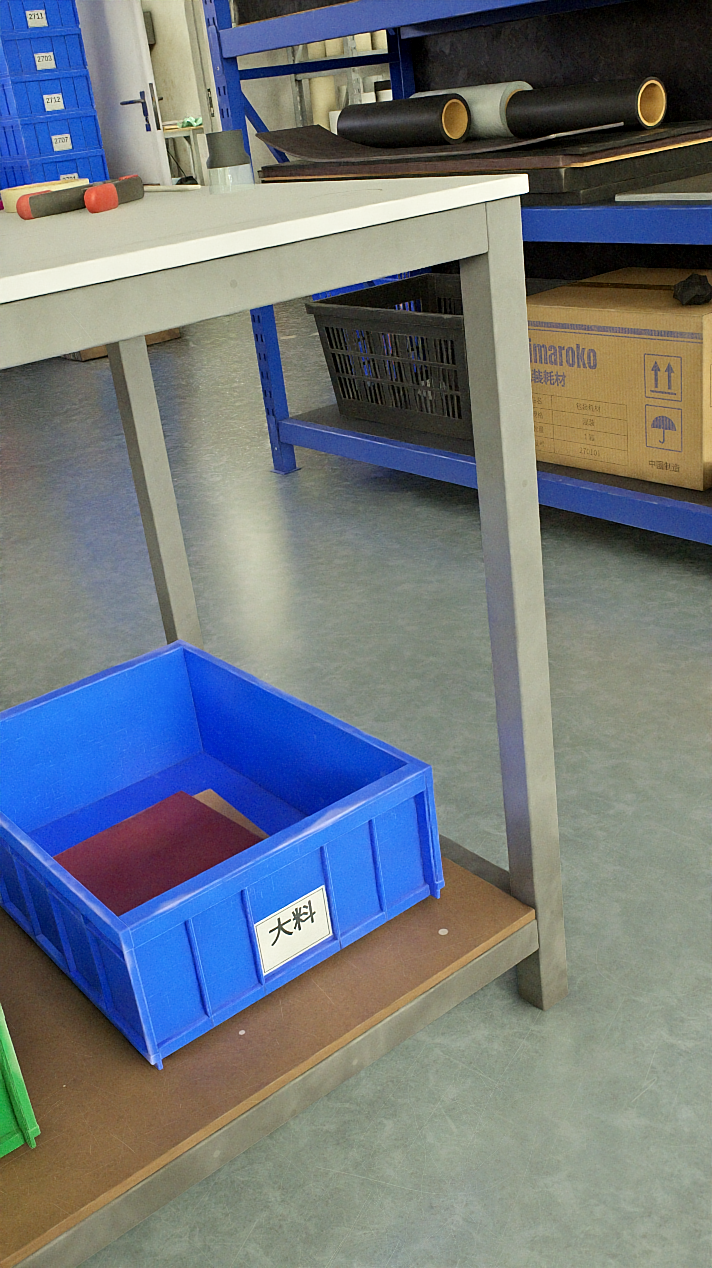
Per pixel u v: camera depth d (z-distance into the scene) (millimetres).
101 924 1068
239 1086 1090
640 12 2671
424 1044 1304
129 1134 1053
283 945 1189
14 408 4546
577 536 2634
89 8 5769
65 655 2374
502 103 2799
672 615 2212
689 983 1341
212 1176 1177
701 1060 1237
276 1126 1104
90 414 4300
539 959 1297
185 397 4369
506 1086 1236
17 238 1004
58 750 1499
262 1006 1182
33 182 5500
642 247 2884
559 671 2062
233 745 1557
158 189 1357
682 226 2066
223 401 4238
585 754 1807
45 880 1171
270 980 1182
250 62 6943
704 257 2760
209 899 1090
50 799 1510
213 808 1497
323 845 1179
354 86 6347
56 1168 1029
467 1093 1234
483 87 2873
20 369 5273
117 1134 1055
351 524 2883
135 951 1077
